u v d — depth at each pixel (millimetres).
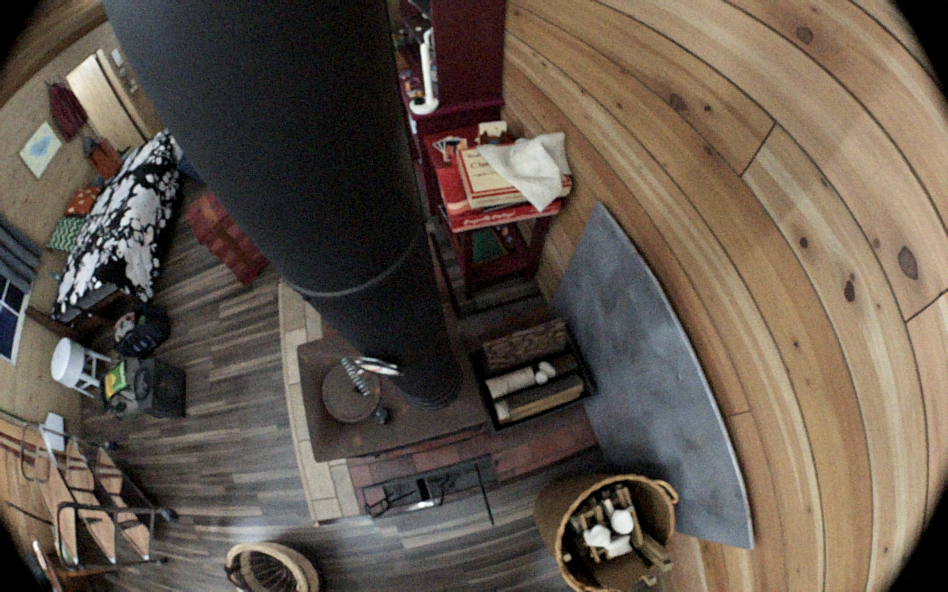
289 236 187
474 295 1719
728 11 263
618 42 560
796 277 349
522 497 1246
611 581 587
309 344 957
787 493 348
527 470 1295
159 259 1784
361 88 140
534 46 911
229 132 112
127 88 2022
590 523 764
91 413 1266
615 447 1130
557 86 897
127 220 1436
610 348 1031
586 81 750
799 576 219
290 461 1312
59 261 1264
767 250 404
